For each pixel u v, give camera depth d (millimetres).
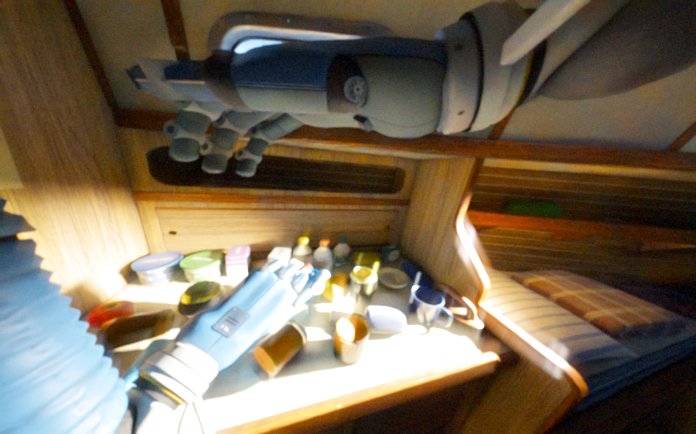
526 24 78
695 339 596
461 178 556
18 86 308
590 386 441
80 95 396
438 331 449
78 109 394
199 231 623
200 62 123
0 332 127
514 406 406
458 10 376
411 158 769
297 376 331
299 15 384
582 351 452
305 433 270
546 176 880
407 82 108
